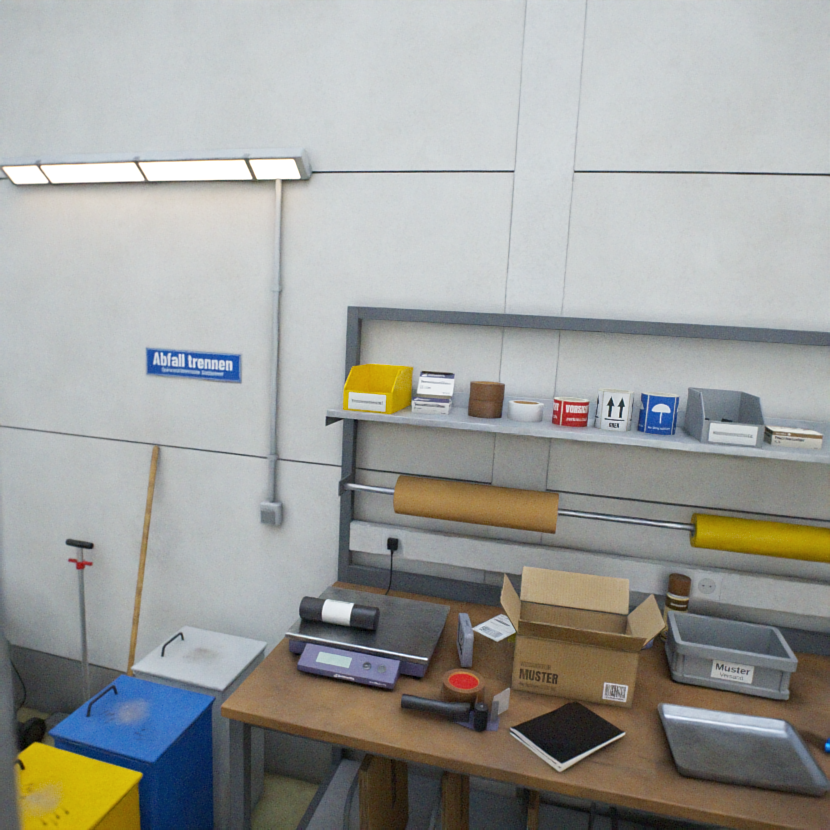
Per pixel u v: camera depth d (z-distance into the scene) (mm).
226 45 2049
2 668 443
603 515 1802
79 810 1403
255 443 2223
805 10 1630
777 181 1706
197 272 2188
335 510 2181
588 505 1960
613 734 1362
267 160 1987
